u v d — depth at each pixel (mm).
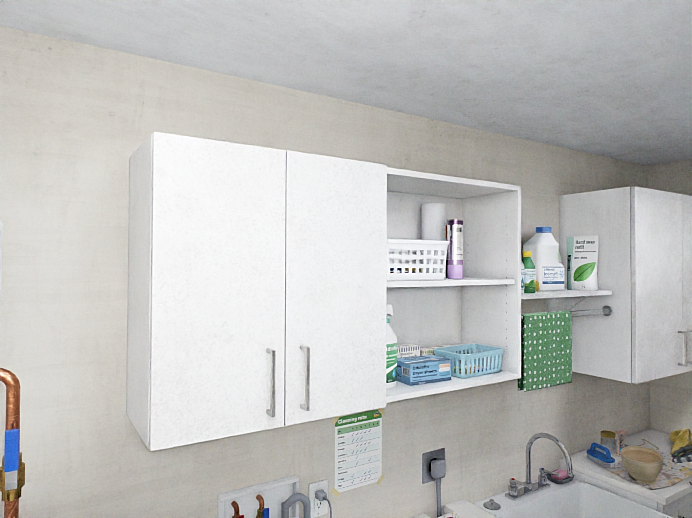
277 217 1232
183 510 1422
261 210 1209
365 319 1372
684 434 2467
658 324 2179
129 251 1327
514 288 1794
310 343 1278
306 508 1585
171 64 1419
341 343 1329
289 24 1191
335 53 1353
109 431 1321
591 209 2250
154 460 1381
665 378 2757
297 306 1259
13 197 1212
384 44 1297
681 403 2688
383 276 1407
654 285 2165
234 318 1169
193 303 1118
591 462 2324
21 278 1219
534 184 2294
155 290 1074
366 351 1372
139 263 1197
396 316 1839
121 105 1346
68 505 1268
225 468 1490
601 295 2206
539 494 2125
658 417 2786
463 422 2029
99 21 1180
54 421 1253
